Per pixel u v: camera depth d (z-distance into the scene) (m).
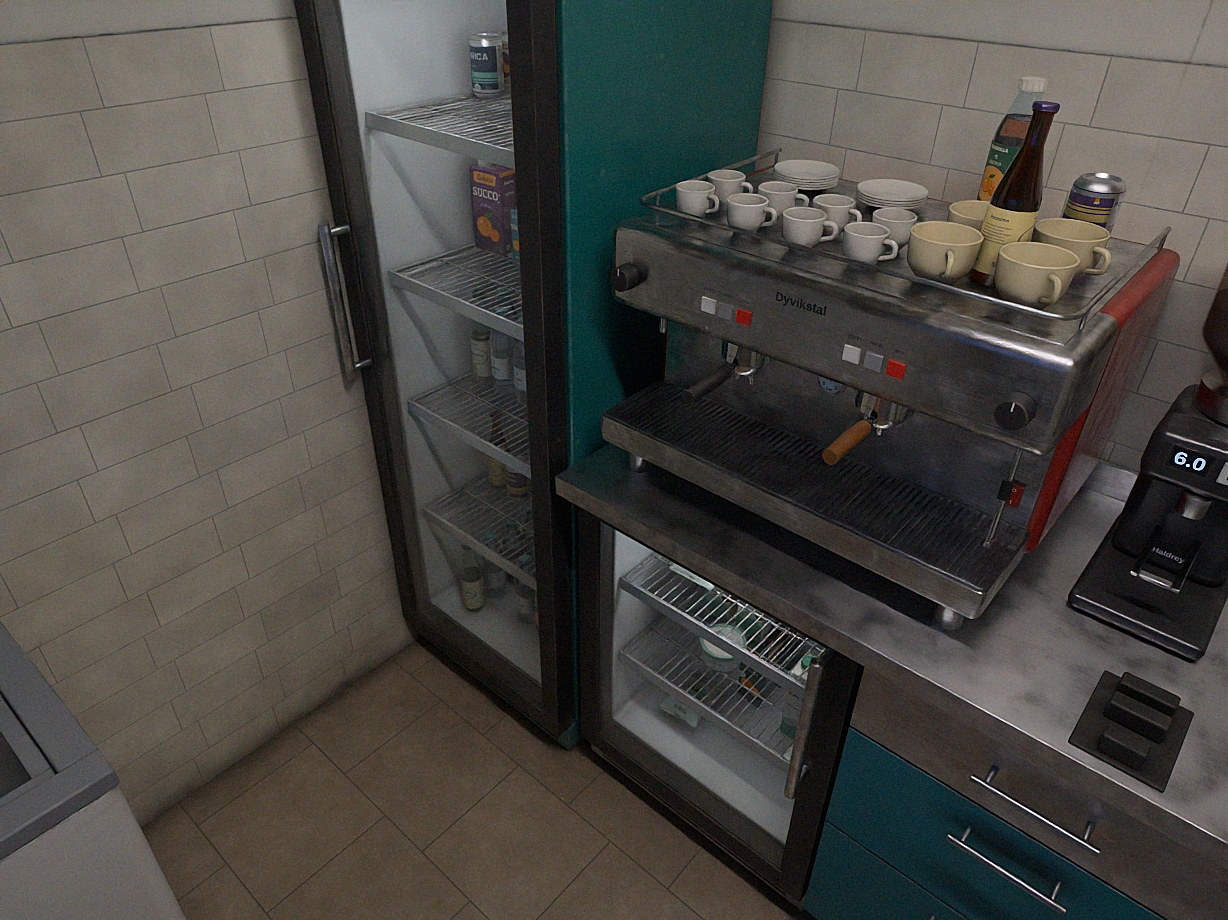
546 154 1.284
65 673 1.669
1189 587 1.289
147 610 1.751
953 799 1.295
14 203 1.313
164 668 1.835
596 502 1.517
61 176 1.346
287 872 1.867
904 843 1.410
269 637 2.023
